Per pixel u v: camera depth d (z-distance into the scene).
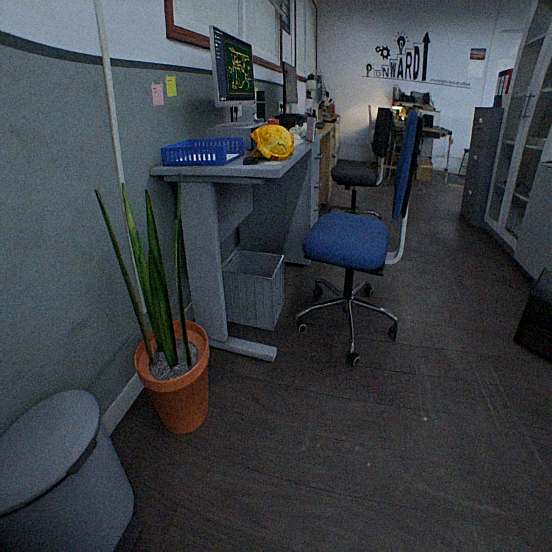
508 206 2.254
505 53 4.355
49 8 0.663
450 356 1.312
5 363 0.630
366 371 1.282
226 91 1.298
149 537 0.719
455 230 2.717
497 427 0.969
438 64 4.750
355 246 1.236
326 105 5.031
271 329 1.529
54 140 0.707
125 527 0.704
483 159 2.593
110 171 0.935
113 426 0.996
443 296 1.753
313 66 5.200
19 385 0.663
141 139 1.079
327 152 3.047
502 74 2.535
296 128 1.879
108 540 0.649
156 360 1.004
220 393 1.191
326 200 3.230
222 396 1.178
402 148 1.035
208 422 1.069
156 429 1.022
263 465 0.930
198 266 1.280
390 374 1.256
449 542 0.698
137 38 0.968
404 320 1.574
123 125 0.969
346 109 5.573
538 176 1.792
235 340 1.409
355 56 5.163
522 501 0.771
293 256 2.075
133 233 0.903
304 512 0.796
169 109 1.236
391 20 4.736
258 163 1.096
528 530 0.719
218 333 1.384
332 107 4.929
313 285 1.903
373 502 0.806
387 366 1.298
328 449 0.976
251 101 1.619
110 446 0.684
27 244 0.661
